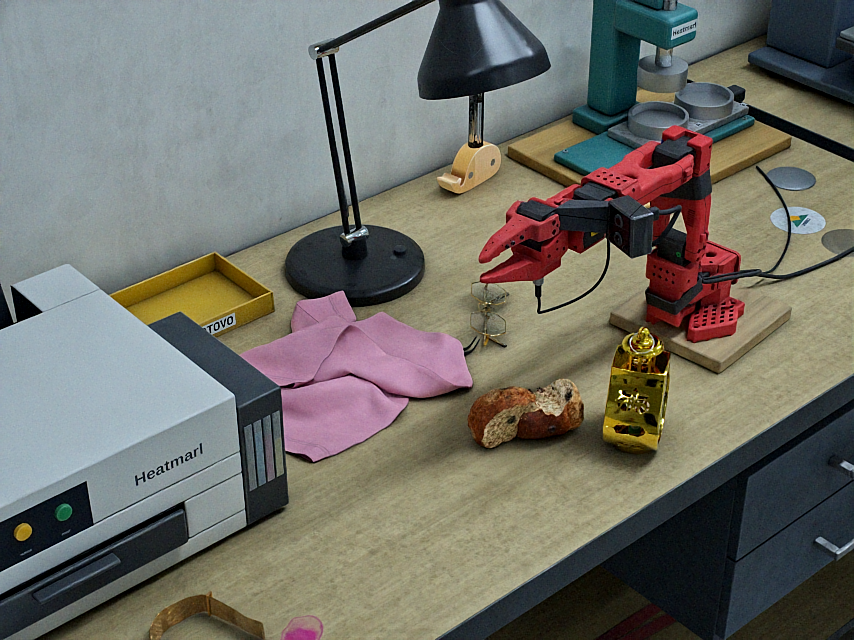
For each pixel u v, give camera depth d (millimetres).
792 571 1852
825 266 1848
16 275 1682
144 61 1673
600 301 1784
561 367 1673
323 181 1933
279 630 1342
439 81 1471
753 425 1586
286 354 1638
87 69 1629
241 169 1833
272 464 1429
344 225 1804
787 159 2079
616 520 1462
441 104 2017
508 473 1522
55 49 1592
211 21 1710
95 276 1756
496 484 1507
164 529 1359
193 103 1743
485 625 1375
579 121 2119
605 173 1483
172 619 1343
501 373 1664
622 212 1353
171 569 1407
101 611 1362
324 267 1811
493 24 1467
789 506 1767
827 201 1982
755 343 1703
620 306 1744
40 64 1588
